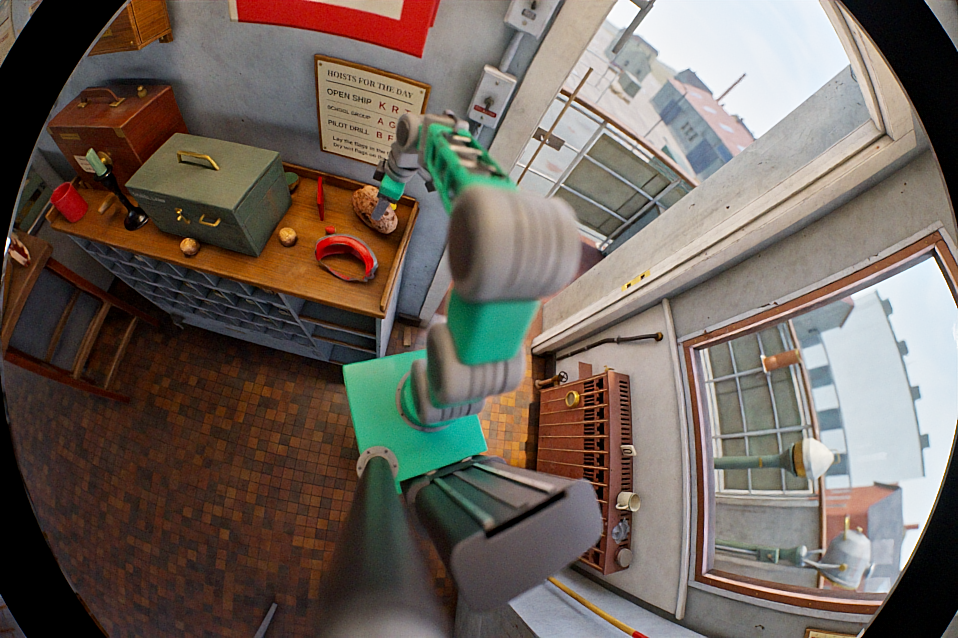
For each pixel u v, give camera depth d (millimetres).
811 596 300
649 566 779
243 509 964
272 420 1170
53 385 603
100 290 632
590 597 822
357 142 582
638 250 1242
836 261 468
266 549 938
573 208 2338
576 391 1333
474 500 346
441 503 366
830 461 1092
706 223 888
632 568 838
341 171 677
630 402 1142
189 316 939
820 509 1175
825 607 246
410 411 505
